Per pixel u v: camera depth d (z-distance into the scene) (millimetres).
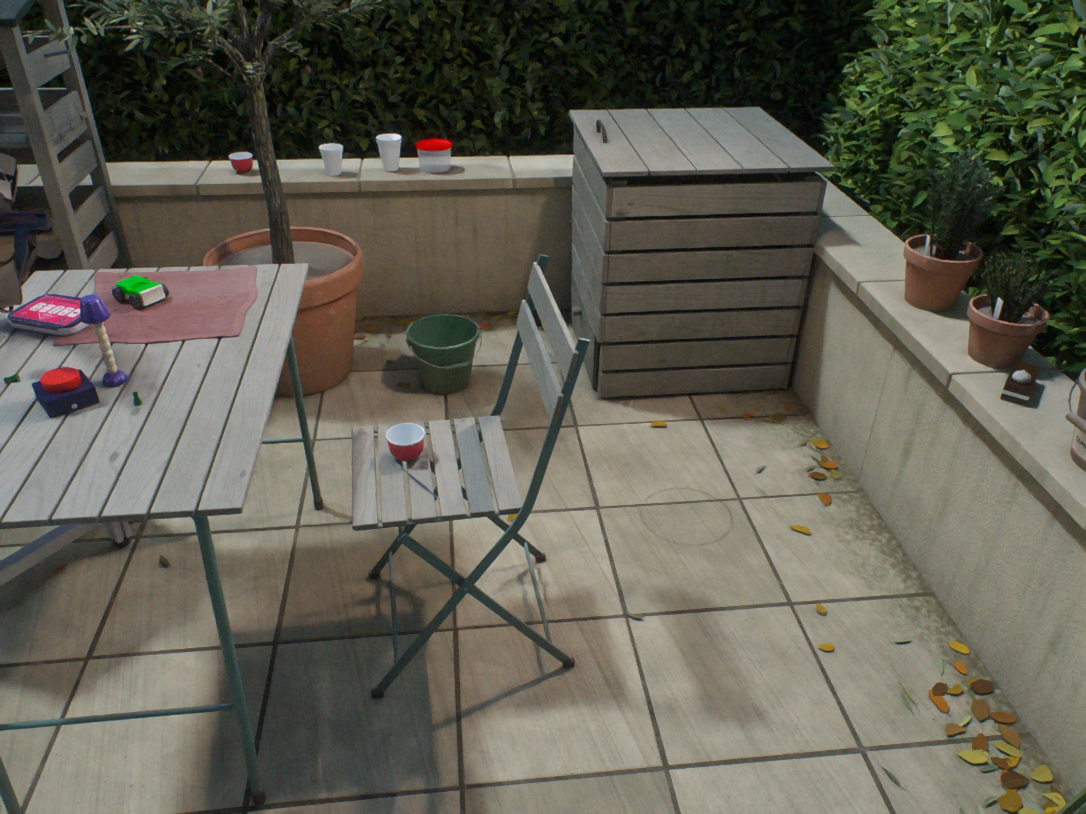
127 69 3244
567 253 3341
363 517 1664
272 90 3297
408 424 1834
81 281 1930
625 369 2861
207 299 1857
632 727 1823
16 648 1979
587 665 1959
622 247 2607
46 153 2534
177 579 2169
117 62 3316
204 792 1688
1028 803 1697
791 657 1988
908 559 2266
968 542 2008
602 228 2602
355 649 1987
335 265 2839
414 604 2107
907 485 2263
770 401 2912
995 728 1836
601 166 2502
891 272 2464
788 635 2044
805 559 2265
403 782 1709
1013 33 2477
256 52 2418
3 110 2806
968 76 2555
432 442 1877
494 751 1769
